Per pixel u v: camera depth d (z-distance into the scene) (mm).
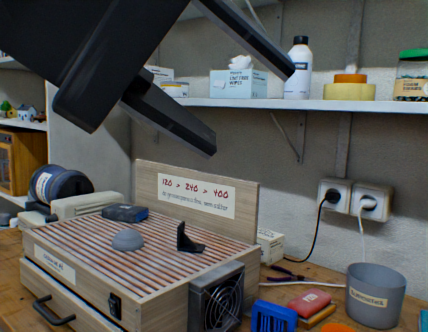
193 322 569
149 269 605
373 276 758
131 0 139
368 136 856
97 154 1378
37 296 712
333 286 834
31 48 152
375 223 865
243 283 642
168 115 186
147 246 703
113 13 142
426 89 626
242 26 157
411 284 825
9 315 674
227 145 1149
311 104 713
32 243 737
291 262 957
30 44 151
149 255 661
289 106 746
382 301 659
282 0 953
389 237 847
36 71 158
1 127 1800
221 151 1169
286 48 976
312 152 956
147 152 1428
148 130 1410
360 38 840
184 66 1242
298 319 676
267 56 167
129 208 868
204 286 556
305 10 928
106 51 150
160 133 1363
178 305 558
